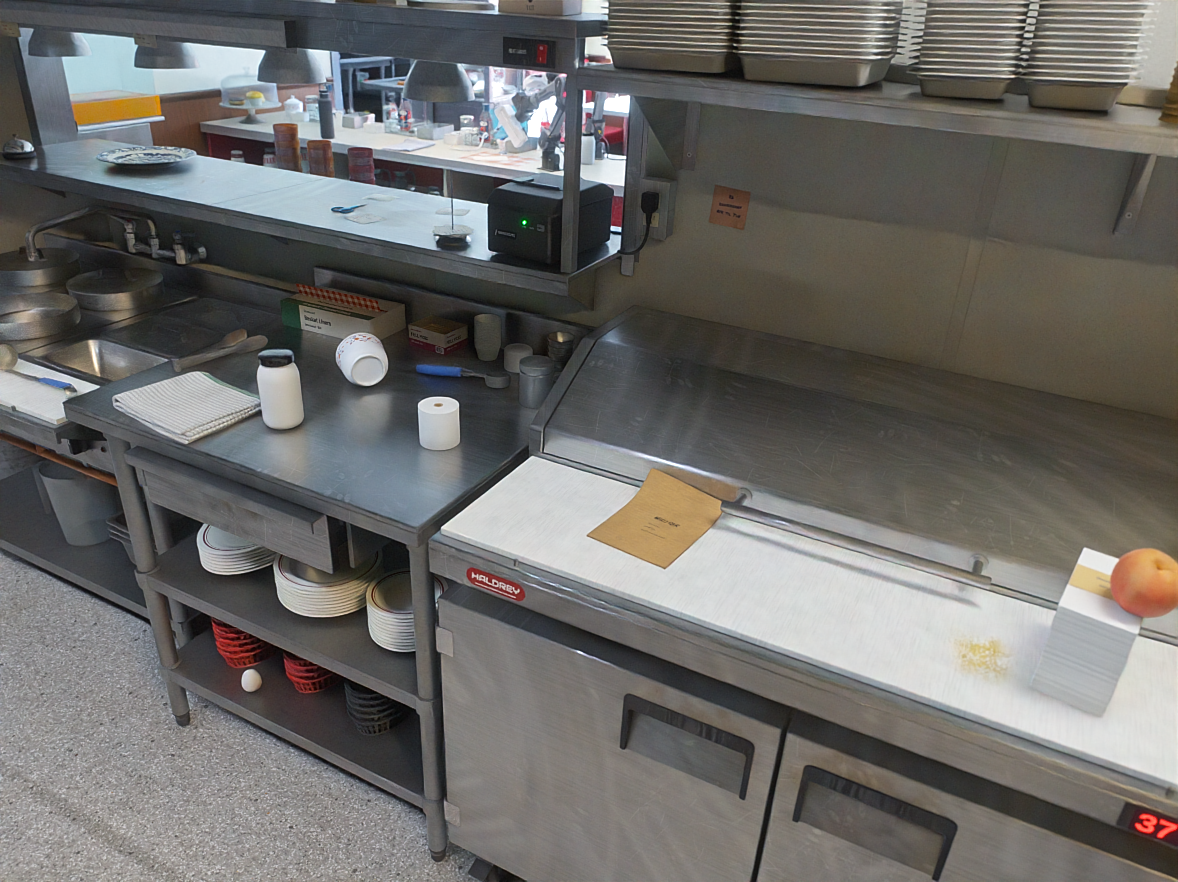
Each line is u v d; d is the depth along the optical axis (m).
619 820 1.521
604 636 1.344
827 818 1.311
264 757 2.169
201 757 2.159
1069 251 1.540
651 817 1.480
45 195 2.797
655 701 1.367
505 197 1.804
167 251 2.525
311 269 2.390
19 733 2.195
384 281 2.239
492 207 1.814
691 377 1.650
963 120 1.271
